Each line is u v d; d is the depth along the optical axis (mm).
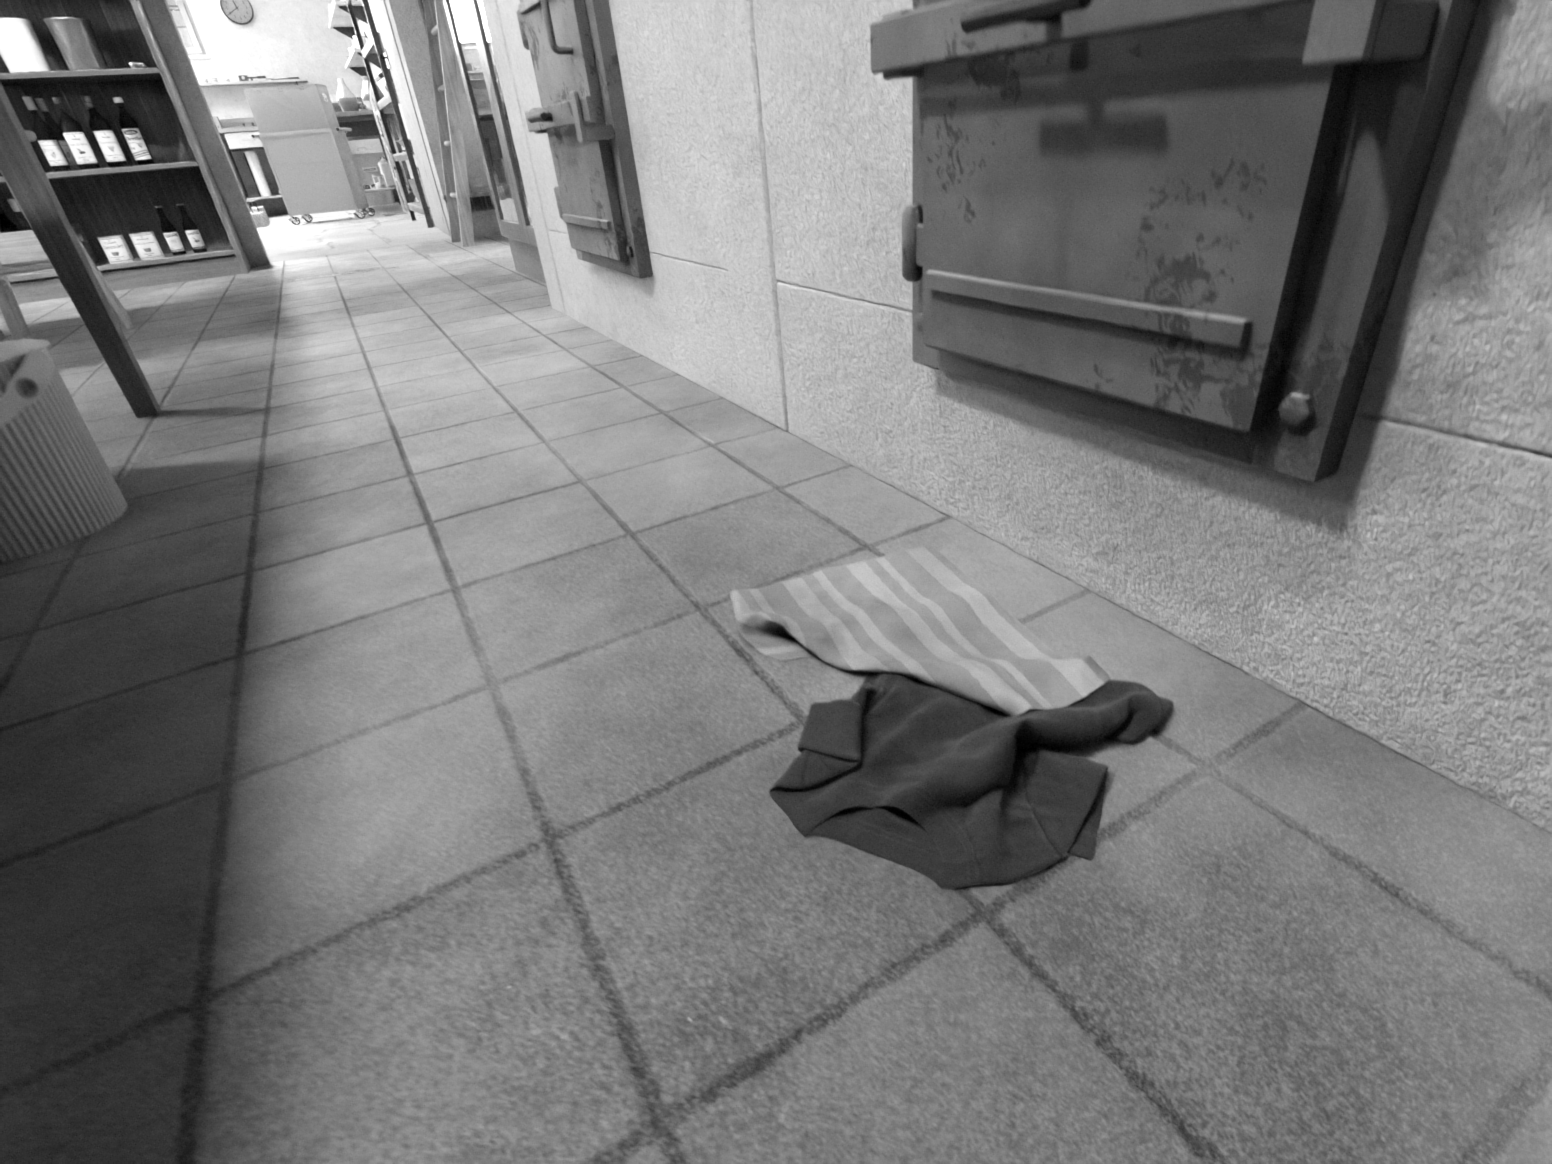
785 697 678
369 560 977
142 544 1076
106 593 954
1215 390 547
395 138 7607
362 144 9481
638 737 648
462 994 461
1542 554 457
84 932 521
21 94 3528
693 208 1312
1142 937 459
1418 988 421
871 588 820
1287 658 620
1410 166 435
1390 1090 380
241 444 1442
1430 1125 366
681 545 946
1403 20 388
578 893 517
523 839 561
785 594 825
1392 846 500
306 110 6781
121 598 939
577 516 1044
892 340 943
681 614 809
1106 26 501
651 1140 386
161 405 1742
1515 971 425
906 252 784
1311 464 527
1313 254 485
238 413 1632
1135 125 537
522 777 617
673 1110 397
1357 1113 373
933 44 632
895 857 521
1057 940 462
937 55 632
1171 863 502
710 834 552
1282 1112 375
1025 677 647
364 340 2209
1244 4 429
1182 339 557
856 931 477
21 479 1041
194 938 510
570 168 1660
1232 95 477
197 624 870
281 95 6703
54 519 1081
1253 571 622
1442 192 444
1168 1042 407
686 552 929
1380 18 379
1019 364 703
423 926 504
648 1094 405
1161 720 607
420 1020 449
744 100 1057
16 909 542
